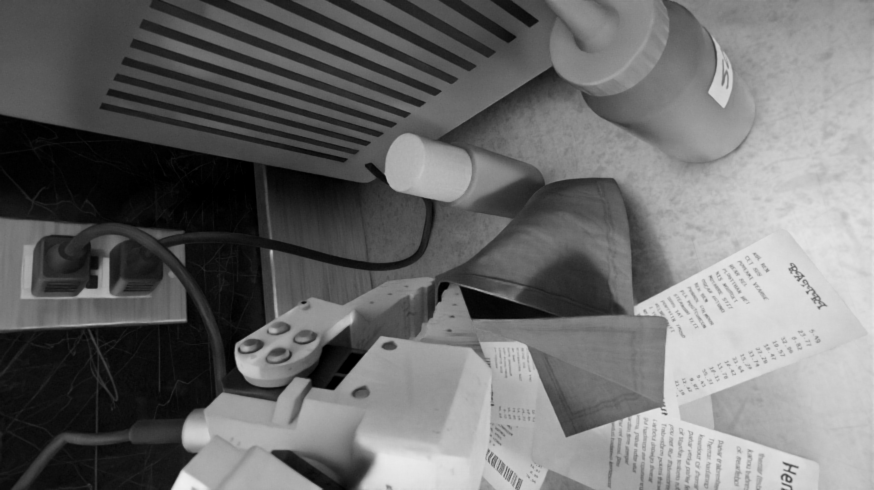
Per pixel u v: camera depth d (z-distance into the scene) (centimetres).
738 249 24.4
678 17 17.5
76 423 28.5
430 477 9.8
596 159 30.2
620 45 16.2
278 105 28.8
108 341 30.9
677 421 25.6
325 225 43.3
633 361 18.9
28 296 28.2
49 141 32.1
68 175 32.2
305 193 42.9
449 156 26.0
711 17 26.2
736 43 25.2
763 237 23.7
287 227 40.5
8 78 22.9
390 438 10.0
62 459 27.6
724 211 25.0
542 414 31.3
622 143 29.1
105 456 29.0
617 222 24.2
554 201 25.2
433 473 9.8
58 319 29.0
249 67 25.2
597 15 15.7
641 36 15.7
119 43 22.0
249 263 39.4
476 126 37.5
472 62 28.2
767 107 24.0
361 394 11.4
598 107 19.6
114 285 30.2
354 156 37.1
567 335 18.3
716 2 26.0
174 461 31.4
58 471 27.3
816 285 22.1
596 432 28.7
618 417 27.6
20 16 19.7
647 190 27.9
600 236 23.2
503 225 34.9
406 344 13.3
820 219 22.2
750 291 23.9
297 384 11.8
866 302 20.9
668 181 27.1
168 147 37.7
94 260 31.0
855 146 21.6
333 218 44.2
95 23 20.7
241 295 38.1
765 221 23.7
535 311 25.5
